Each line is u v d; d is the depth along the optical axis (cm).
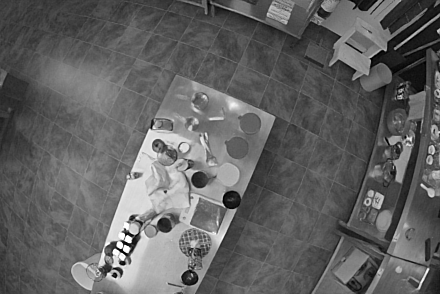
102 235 174.1
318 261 171.9
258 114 101.8
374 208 155.9
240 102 102.2
